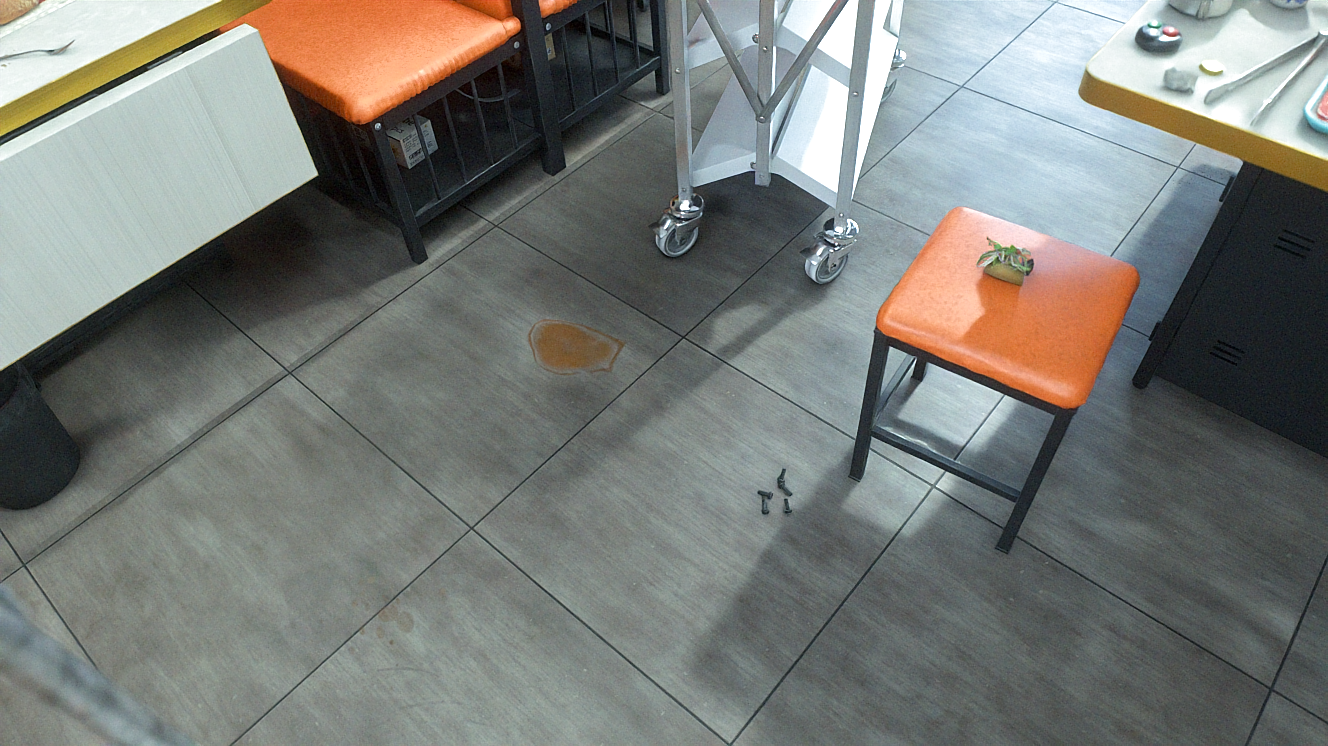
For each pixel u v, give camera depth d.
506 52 2.003
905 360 1.631
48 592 1.593
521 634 1.494
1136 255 1.999
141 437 1.819
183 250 1.558
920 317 1.316
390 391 1.862
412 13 1.978
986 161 2.249
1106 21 2.662
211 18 1.452
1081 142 2.280
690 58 1.748
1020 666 1.408
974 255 1.386
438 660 1.472
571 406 1.808
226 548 1.635
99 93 1.725
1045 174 2.203
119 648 1.514
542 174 2.316
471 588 1.555
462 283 2.064
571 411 1.800
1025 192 2.162
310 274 2.116
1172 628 1.433
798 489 1.649
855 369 1.829
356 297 2.054
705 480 1.674
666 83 2.504
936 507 1.607
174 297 2.092
